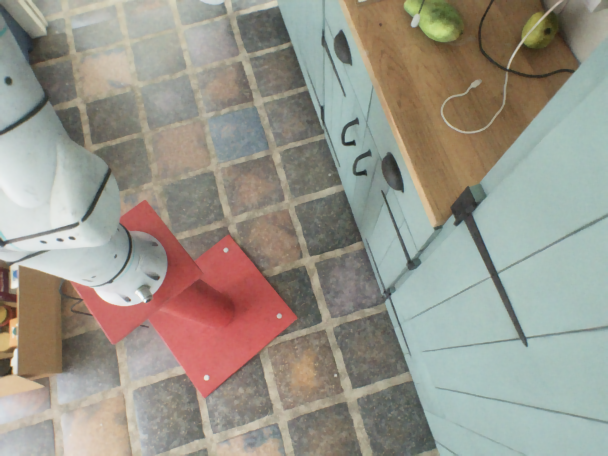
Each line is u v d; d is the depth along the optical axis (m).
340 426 1.493
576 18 0.858
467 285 0.742
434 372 1.150
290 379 1.547
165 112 1.917
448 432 1.197
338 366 1.557
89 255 0.651
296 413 1.514
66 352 1.608
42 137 0.454
